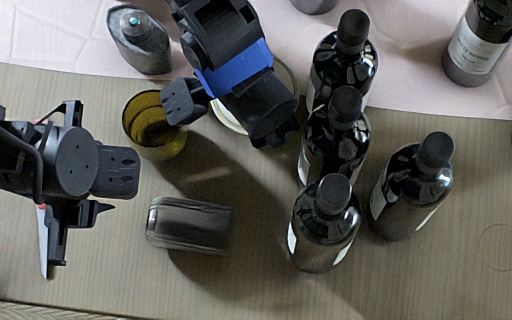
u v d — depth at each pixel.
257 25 0.854
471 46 1.072
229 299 1.112
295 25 1.213
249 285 1.117
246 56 0.882
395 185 0.941
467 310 1.107
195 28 0.834
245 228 1.137
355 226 0.930
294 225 0.945
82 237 1.134
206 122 1.176
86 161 0.780
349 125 0.901
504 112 1.177
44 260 1.120
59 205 0.874
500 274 1.119
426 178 0.914
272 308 1.109
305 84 1.189
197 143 1.168
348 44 0.904
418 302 1.110
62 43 1.207
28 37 1.210
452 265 1.122
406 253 1.127
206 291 1.115
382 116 1.177
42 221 1.132
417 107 1.180
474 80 1.158
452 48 1.126
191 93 0.998
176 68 1.196
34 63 1.200
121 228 1.137
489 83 1.188
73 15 1.218
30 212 1.144
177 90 1.008
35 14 1.219
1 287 1.117
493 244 1.129
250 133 0.905
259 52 0.885
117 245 1.131
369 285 1.116
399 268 1.122
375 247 1.129
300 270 1.122
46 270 1.116
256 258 1.126
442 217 1.139
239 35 0.849
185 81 1.000
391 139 1.168
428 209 0.958
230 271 1.122
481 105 1.180
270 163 1.160
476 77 1.148
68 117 0.901
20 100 1.186
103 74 1.194
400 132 1.171
